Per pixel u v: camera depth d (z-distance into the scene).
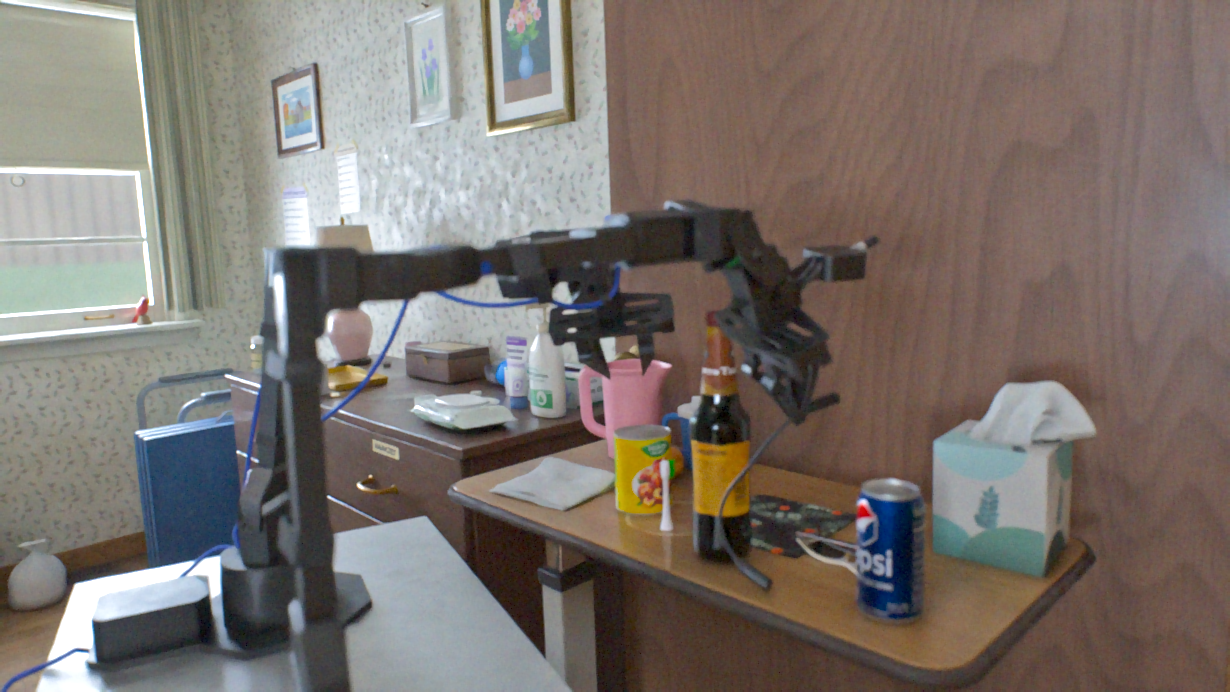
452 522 1.447
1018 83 1.010
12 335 2.771
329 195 2.693
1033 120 1.005
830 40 1.151
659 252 0.659
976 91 1.041
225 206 3.190
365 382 0.895
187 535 2.408
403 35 2.244
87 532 2.937
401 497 1.578
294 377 0.525
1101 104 0.958
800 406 0.770
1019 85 1.009
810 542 0.907
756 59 1.225
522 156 1.922
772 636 1.335
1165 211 0.932
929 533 0.940
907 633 0.715
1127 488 0.991
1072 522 1.034
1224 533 0.935
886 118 1.116
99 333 2.855
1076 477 1.024
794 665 1.316
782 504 1.048
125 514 3.019
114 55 2.898
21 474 2.786
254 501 0.907
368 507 1.690
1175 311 0.938
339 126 2.584
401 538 1.205
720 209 0.679
